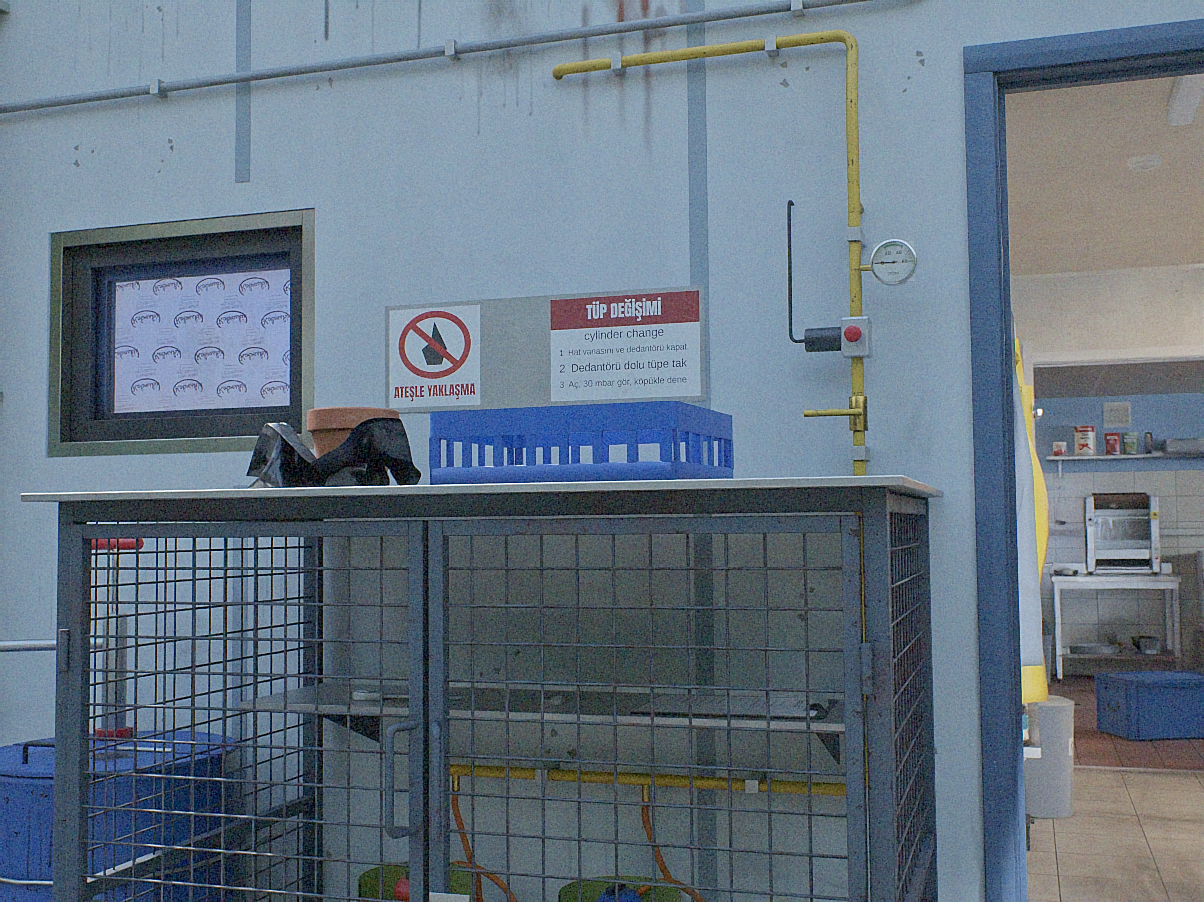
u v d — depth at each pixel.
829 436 2.400
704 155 2.500
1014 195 5.005
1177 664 9.582
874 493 1.612
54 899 1.948
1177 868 4.560
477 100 2.654
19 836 2.291
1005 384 2.311
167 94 2.881
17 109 2.975
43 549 2.922
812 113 2.442
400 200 2.695
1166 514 10.239
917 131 2.381
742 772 2.417
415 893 1.759
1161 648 10.199
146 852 2.318
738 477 2.448
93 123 2.941
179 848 1.881
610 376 2.532
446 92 2.676
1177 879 4.420
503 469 1.953
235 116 2.828
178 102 2.875
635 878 2.336
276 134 2.794
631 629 2.496
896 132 2.392
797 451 2.417
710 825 2.428
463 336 2.632
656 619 2.482
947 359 2.343
